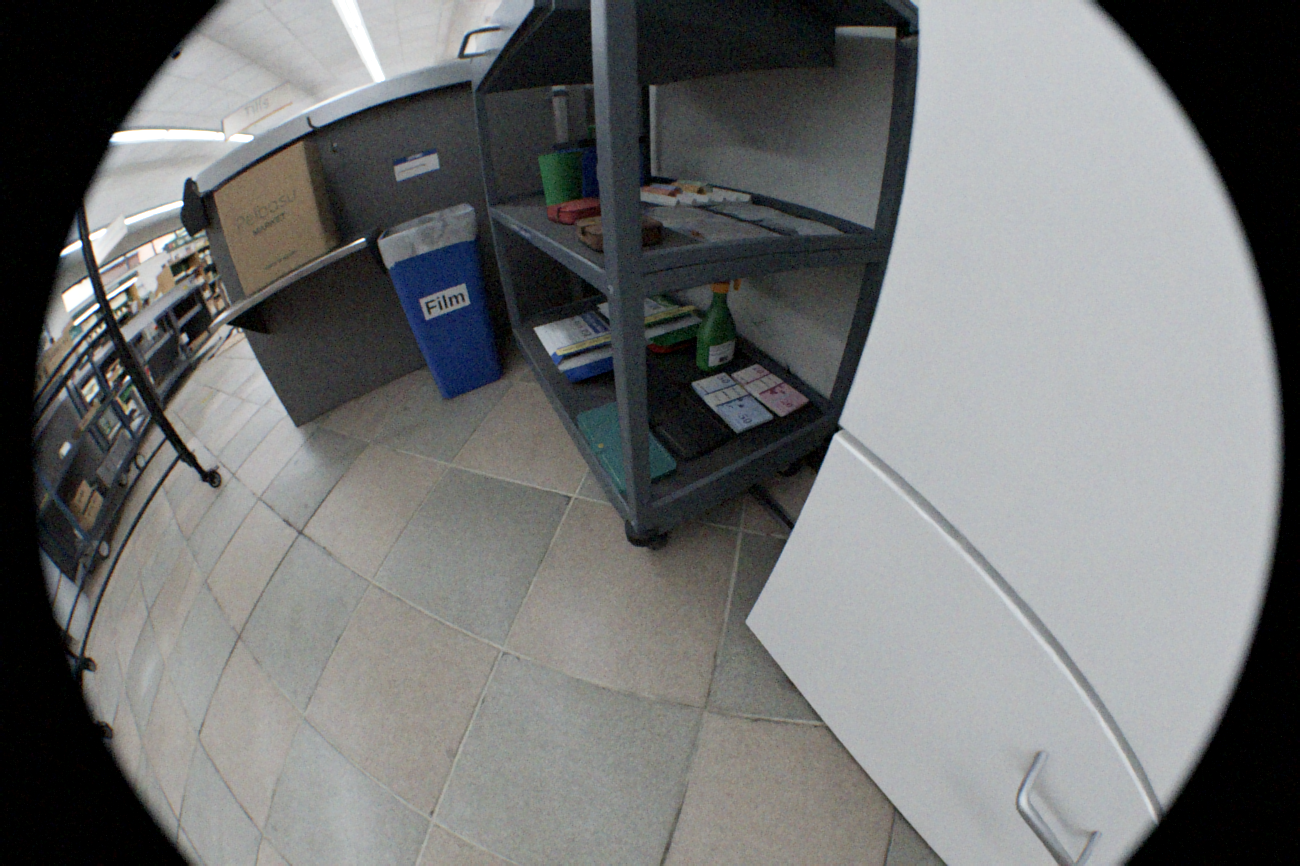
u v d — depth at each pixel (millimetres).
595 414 637
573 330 861
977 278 111
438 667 497
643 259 273
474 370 990
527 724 448
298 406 911
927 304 139
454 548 665
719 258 307
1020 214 80
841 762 388
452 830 304
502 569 639
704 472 568
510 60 289
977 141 78
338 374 956
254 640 439
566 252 350
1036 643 117
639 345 326
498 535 690
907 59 218
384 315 951
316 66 1767
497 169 865
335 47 1599
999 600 141
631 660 530
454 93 635
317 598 548
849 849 281
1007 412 120
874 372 184
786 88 423
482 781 373
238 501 705
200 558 537
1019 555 127
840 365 578
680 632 563
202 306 1833
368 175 661
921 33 62
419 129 657
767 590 385
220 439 927
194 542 567
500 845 301
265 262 494
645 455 424
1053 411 98
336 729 374
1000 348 114
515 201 700
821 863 273
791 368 751
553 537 693
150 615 330
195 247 2418
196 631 387
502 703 468
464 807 336
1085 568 91
